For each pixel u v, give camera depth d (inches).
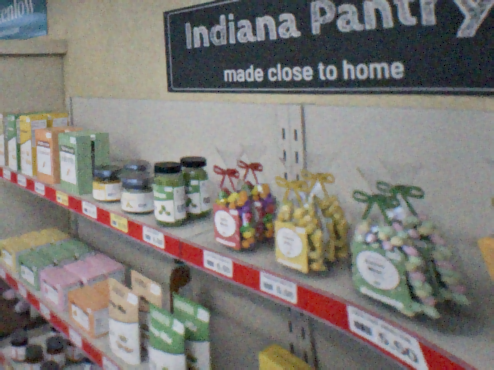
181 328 33.80
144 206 37.35
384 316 20.52
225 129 45.22
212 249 29.38
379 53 34.23
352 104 36.33
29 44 72.77
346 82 36.57
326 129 36.25
